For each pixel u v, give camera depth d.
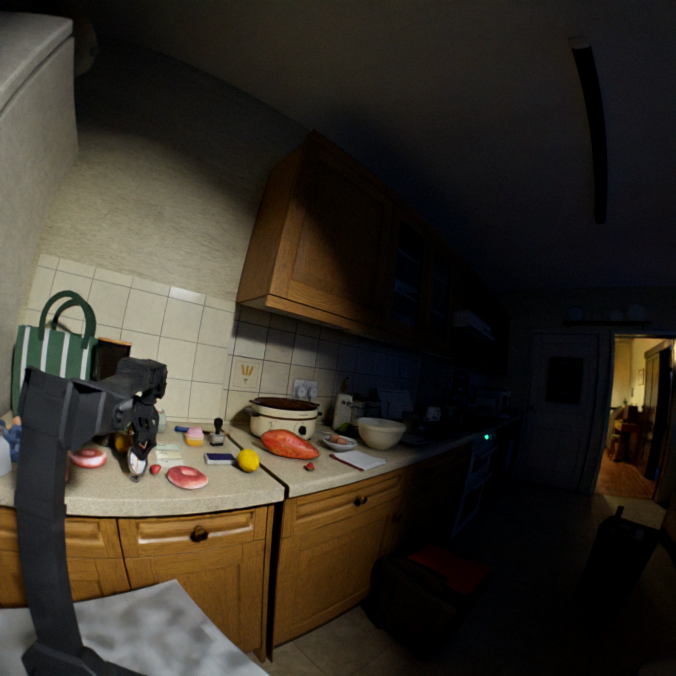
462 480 1.530
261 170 1.158
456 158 1.373
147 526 0.407
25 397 0.121
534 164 1.194
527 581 1.003
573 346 2.636
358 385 1.644
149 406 0.461
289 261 0.930
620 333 2.168
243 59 0.816
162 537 0.427
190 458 0.643
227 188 1.051
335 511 0.759
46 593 0.065
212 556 0.496
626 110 0.526
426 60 0.764
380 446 1.058
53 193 0.501
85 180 0.626
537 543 1.397
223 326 1.076
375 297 1.253
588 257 1.937
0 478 0.194
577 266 2.173
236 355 1.119
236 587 0.533
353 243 1.150
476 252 2.546
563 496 2.164
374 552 0.914
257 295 0.949
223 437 0.811
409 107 1.071
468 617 0.818
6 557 0.147
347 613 0.898
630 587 0.463
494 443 2.040
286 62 0.853
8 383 0.441
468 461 1.576
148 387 0.375
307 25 0.647
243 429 1.059
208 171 0.979
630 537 0.645
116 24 0.402
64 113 0.328
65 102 0.301
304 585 0.669
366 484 0.853
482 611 0.843
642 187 0.885
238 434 0.975
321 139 0.983
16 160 0.238
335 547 0.761
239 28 0.633
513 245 2.211
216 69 0.855
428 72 0.828
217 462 0.654
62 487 0.123
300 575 0.664
